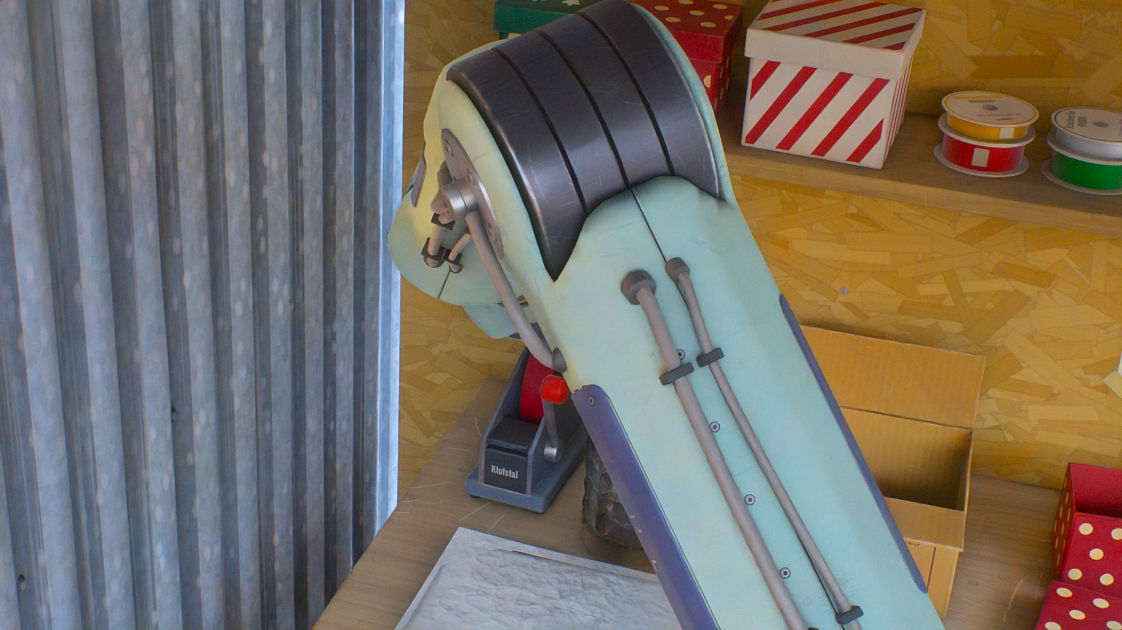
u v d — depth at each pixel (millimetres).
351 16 1607
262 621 1718
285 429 1641
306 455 1729
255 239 1527
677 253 662
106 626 1371
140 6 1224
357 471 1904
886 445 1581
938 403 1556
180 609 1483
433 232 908
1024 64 1511
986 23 1505
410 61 1683
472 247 937
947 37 1520
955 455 1568
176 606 1471
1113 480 1560
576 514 1594
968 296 1621
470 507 1595
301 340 1664
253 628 1658
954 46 1522
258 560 1636
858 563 656
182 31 1300
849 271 1645
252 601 1643
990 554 1575
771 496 654
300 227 1609
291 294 1632
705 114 673
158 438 1384
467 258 972
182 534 1494
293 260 1619
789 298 1675
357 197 1749
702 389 656
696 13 1486
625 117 661
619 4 690
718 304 662
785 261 1660
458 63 691
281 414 1629
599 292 664
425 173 886
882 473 1595
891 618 656
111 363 1278
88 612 1351
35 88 1141
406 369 1842
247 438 1557
